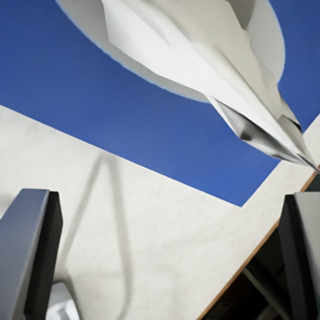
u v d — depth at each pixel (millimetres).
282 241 117
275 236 1735
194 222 400
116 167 327
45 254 105
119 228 360
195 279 450
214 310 1939
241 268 483
